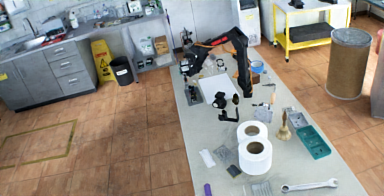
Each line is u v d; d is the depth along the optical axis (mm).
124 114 3081
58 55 3158
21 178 2487
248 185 1132
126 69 3480
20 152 2842
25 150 2857
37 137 3023
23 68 3164
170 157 2415
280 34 3548
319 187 1032
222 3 3770
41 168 2568
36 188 2347
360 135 2149
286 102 1528
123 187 2219
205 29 3968
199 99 1705
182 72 1943
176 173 2251
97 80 3786
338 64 2413
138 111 3079
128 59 3380
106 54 3614
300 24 3589
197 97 1727
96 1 3441
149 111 3040
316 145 1201
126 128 2867
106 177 2342
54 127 3129
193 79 1919
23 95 3384
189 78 1940
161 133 2702
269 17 3495
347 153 2034
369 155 1957
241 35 1455
